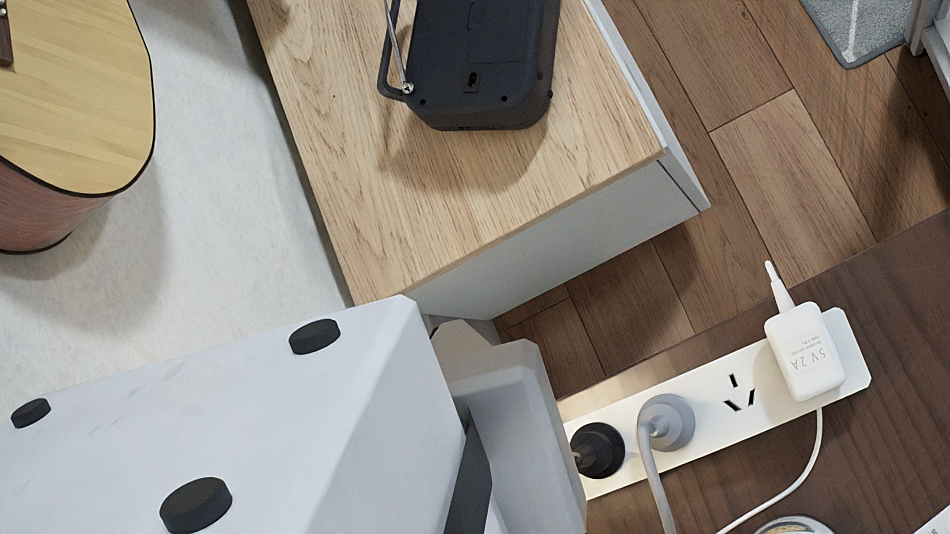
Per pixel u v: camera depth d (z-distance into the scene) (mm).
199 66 931
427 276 906
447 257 896
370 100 950
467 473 100
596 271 1343
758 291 1238
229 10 1067
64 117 532
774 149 1239
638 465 529
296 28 1003
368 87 952
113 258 663
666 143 837
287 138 1056
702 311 1271
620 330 1321
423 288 981
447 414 102
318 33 988
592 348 1337
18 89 498
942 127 1133
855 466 502
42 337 554
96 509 69
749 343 536
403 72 818
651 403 517
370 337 89
